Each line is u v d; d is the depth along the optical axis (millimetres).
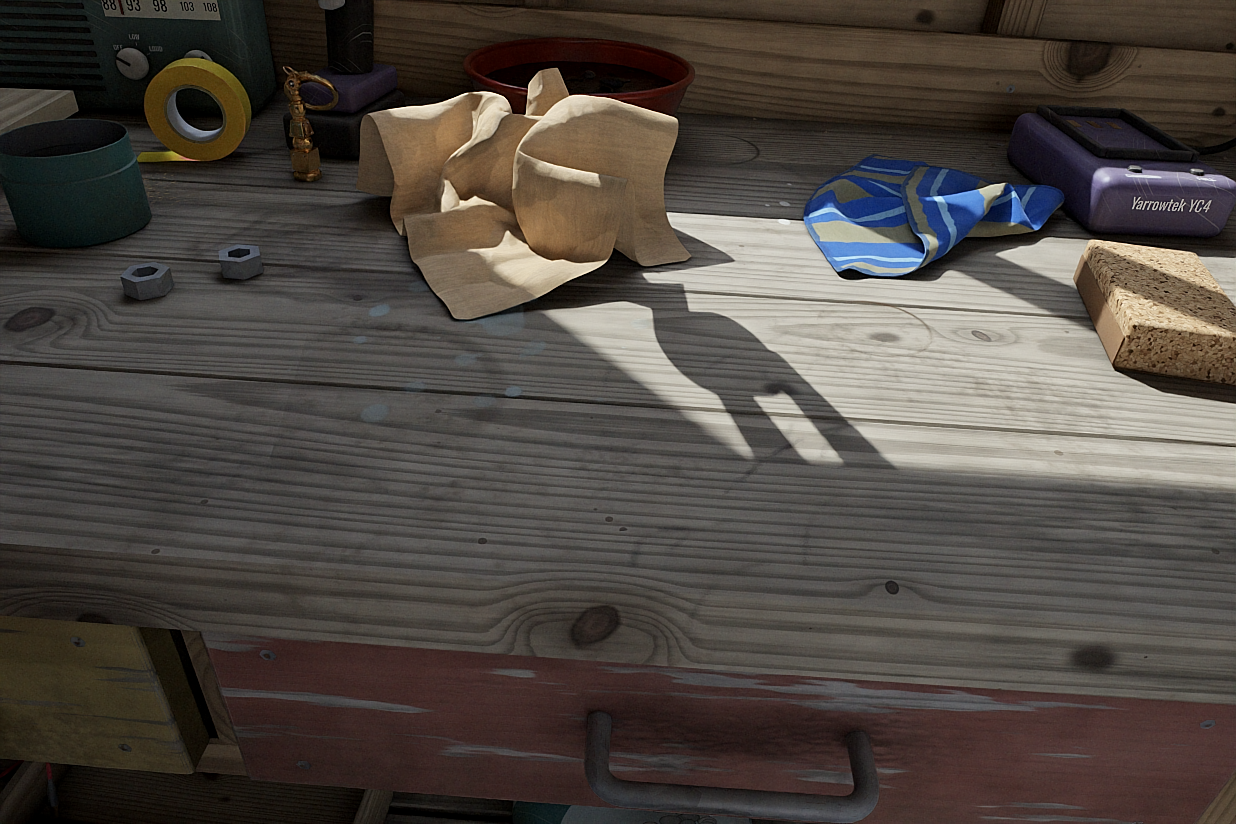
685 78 656
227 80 625
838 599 317
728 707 367
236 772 456
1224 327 442
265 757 407
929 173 656
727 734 378
